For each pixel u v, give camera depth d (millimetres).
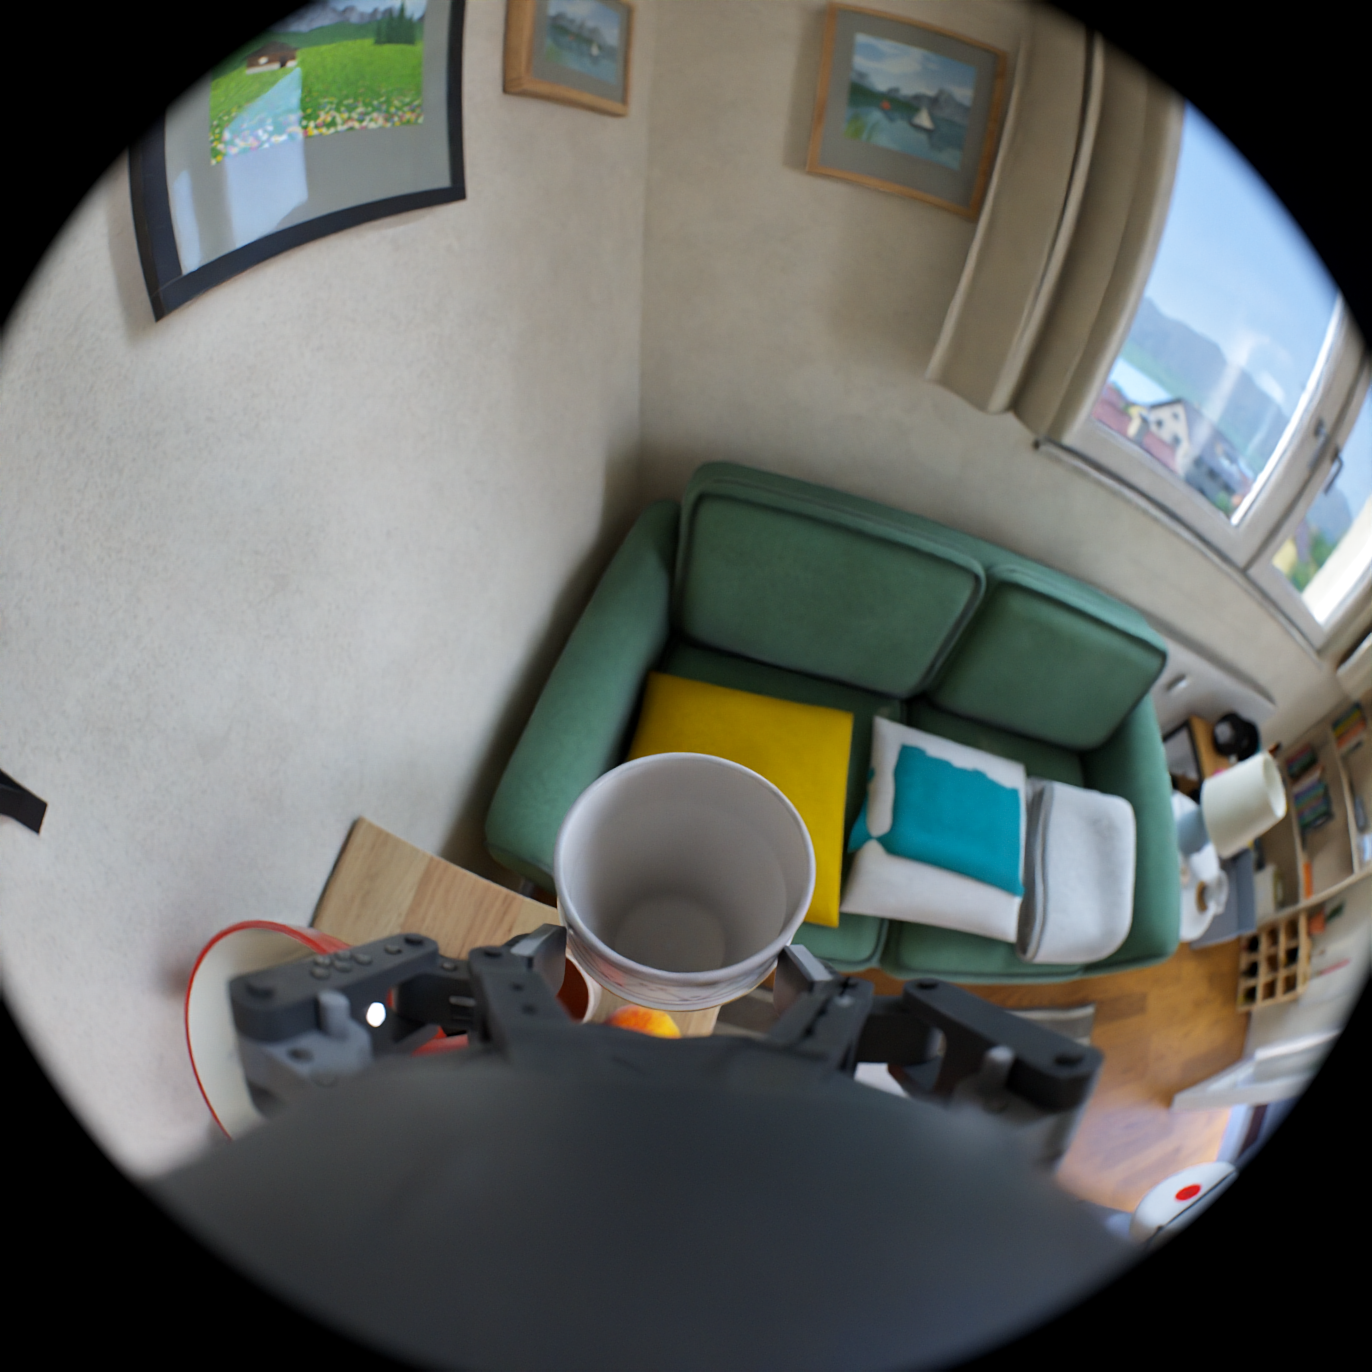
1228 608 712
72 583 95
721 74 331
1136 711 786
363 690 414
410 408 359
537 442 621
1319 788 568
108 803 129
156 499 147
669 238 643
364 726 425
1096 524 796
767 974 126
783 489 842
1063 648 714
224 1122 85
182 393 136
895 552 734
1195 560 695
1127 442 638
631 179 507
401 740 497
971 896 652
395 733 483
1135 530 748
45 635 78
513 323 450
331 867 387
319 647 340
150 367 103
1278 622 586
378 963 67
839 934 708
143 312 76
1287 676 677
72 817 95
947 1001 70
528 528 682
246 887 263
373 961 67
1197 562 695
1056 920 611
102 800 124
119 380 84
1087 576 911
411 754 523
